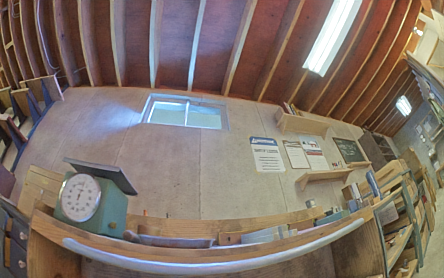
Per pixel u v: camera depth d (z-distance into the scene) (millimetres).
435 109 941
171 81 1696
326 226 352
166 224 532
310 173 1009
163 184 885
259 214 898
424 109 1616
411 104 1846
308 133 1577
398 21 670
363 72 1560
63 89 1107
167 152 1040
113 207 351
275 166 1182
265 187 1039
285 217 661
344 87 1638
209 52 1470
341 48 1256
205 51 1456
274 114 1654
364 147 1744
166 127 1182
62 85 1283
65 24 718
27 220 206
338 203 1060
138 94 1363
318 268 485
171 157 1023
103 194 315
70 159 325
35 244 109
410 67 1138
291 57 1539
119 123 1086
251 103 1681
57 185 432
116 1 742
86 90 1232
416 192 628
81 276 245
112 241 222
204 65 1585
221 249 278
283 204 976
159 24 1107
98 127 1002
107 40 1132
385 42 1034
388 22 846
